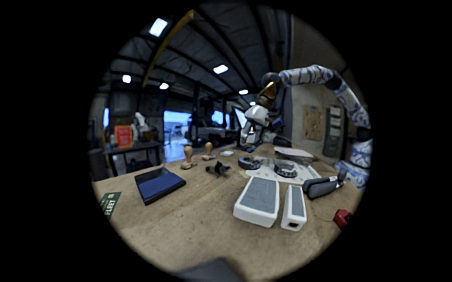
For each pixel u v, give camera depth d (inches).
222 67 118.18
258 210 3.67
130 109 126.96
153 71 114.75
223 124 275.61
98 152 20.04
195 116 170.86
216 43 91.27
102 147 33.50
